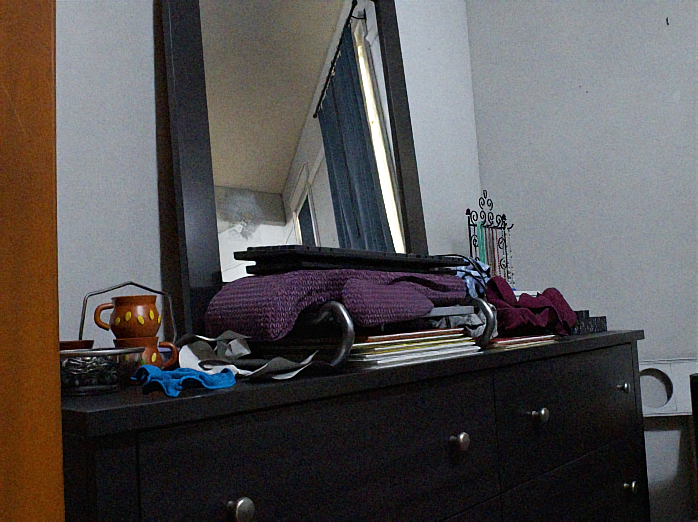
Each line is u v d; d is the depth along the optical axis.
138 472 0.650
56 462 0.343
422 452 0.984
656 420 1.934
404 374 0.946
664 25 2.014
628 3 2.038
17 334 0.341
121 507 0.631
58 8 1.111
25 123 0.353
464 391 1.082
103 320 1.119
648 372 1.948
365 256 1.043
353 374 0.868
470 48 2.113
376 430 0.913
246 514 0.706
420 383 0.997
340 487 0.851
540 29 2.079
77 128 1.117
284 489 0.783
